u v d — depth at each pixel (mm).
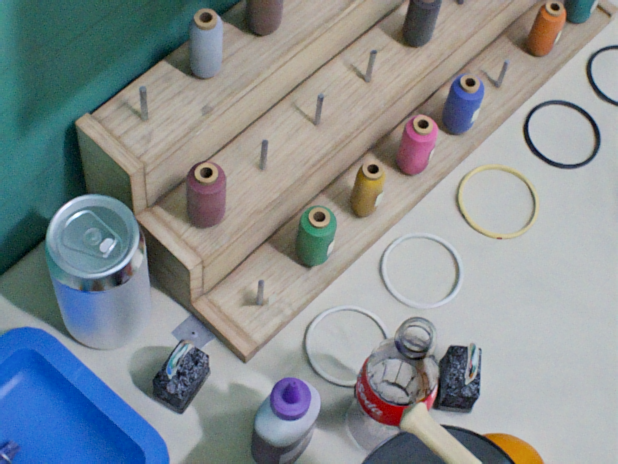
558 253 884
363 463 590
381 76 861
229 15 804
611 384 837
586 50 979
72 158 806
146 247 811
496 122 921
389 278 862
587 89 960
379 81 859
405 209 877
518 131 933
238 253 825
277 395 702
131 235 728
